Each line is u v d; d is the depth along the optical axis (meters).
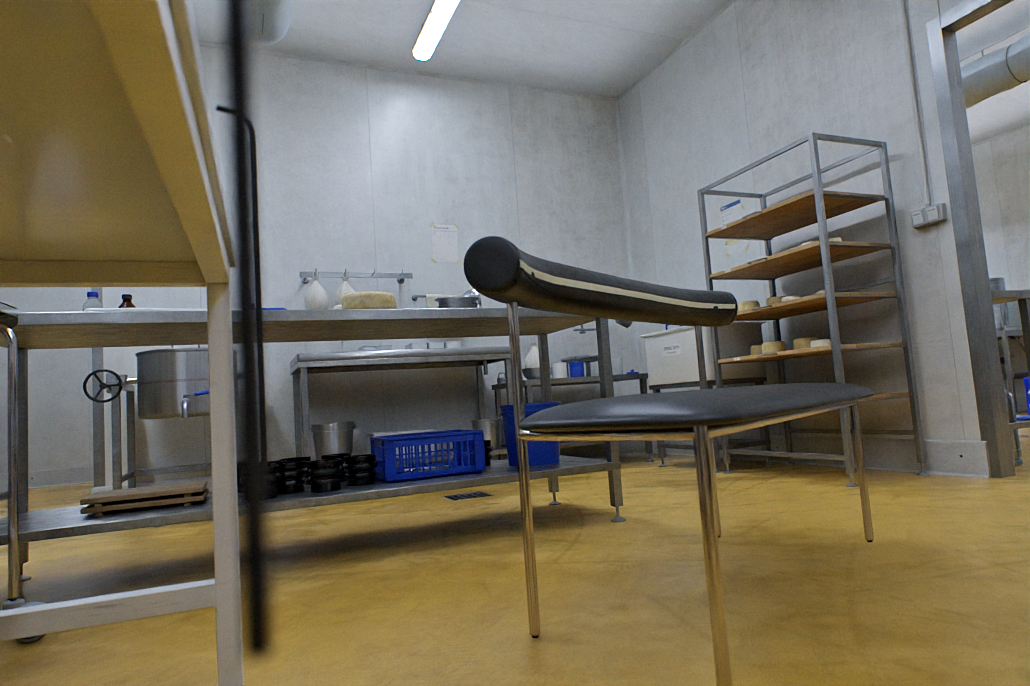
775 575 1.762
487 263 1.350
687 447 4.224
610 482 2.690
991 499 2.575
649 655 1.287
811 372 4.057
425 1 4.364
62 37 0.515
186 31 0.518
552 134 5.685
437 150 5.251
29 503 5.079
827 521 2.388
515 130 5.547
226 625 1.205
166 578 2.234
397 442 2.517
